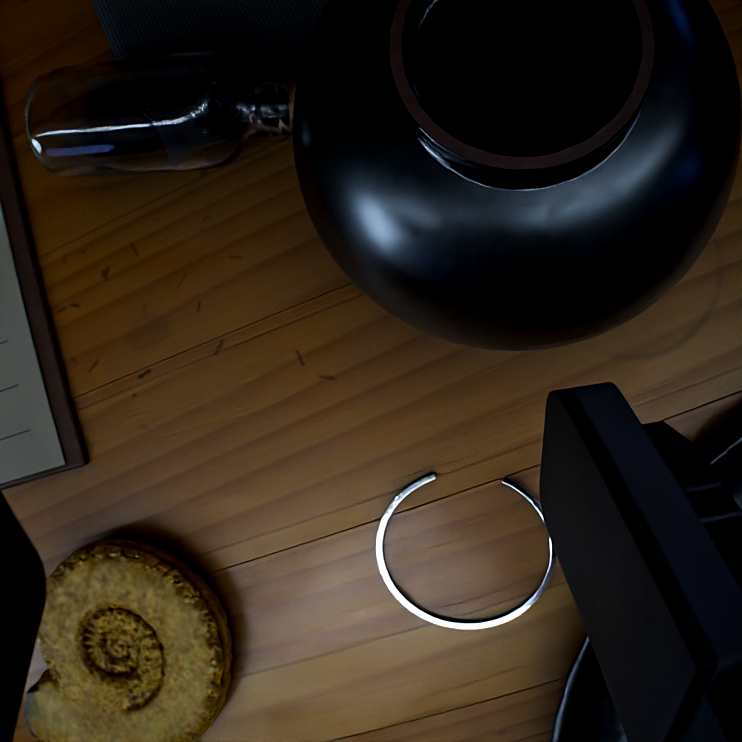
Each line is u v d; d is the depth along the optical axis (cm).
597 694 22.8
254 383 25.0
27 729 27.7
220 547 25.6
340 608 24.8
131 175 25.5
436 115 15.1
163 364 25.6
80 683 24.9
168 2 24.9
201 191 25.0
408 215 16.1
